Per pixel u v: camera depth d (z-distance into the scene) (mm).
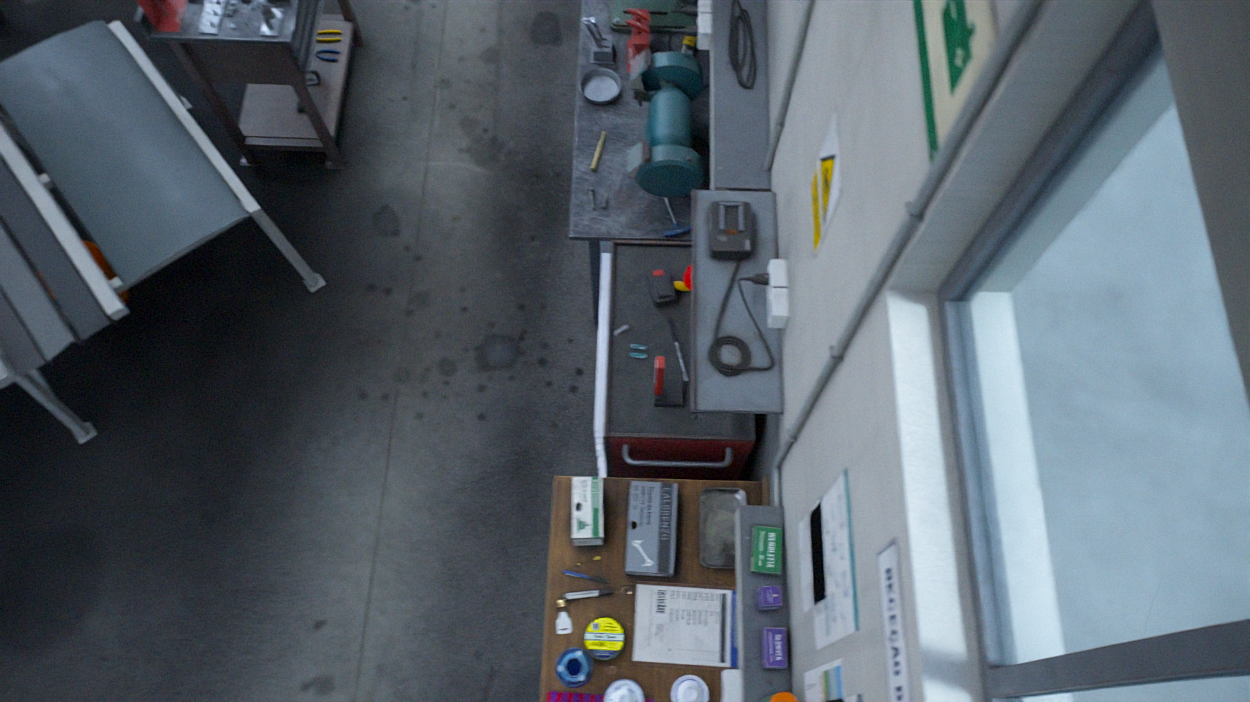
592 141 3473
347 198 4351
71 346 4053
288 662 3558
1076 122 1091
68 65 3822
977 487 1405
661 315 3051
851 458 1793
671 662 2708
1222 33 692
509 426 3925
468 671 3549
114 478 3830
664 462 2921
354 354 4048
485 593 3660
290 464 3857
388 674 3543
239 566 3696
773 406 2597
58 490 3810
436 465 3858
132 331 4083
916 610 1372
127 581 3672
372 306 4138
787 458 2527
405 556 3714
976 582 1360
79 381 3992
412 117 4531
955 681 1331
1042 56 1042
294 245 4253
